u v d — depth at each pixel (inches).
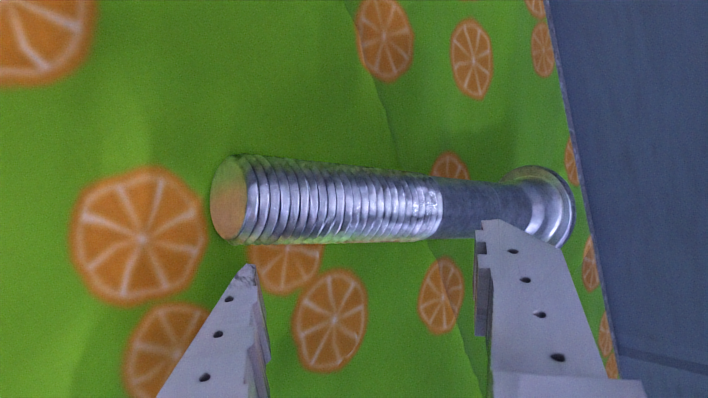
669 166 9.48
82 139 3.85
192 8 4.43
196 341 3.57
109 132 3.99
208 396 3.11
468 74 7.40
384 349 6.34
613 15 8.77
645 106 9.21
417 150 6.64
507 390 2.44
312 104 5.40
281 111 5.12
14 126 3.55
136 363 4.20
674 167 9.43
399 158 6.40
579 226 10.36
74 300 3.85
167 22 4.28
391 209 5.07
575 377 2.47
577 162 10.26
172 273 4.39
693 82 8.54
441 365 7.19
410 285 6.65
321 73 5.47
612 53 9.10
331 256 5.66
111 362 4.06
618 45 8.97
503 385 2.47
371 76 5.99
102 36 3.93
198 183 4.52
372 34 5.98
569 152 9.90
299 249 5.34
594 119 9.91
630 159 9.87
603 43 9.10
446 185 5.75
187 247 4.47
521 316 3.42
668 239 10.22
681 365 11.64
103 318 4.00
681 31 8.27
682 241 10.06
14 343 3.59
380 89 6.11
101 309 3.99
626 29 8.76
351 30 5.74
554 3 9.28
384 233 5.18
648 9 8.40
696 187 9.37
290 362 5.31
